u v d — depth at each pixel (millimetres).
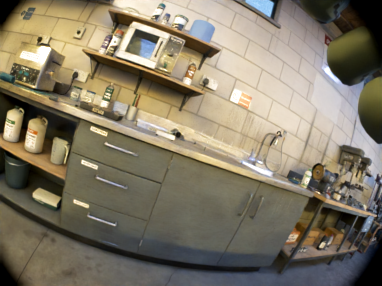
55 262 824
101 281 883
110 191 1054
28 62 896
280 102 1830
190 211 1171
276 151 1914
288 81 1810
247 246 1329
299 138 1960
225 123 1748
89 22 1341
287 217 1364
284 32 1711
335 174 1795
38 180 1377
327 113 2000
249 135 1815
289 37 1735
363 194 2630
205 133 1726
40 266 718
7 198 920
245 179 1208
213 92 1678
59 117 1430
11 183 1033
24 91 819
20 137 1145
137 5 1400
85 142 981
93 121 947
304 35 1765
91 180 1021
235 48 1643
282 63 1764
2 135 981
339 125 2094
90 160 1002
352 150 1921
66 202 1008
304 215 2211
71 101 1162
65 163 1178
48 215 1059
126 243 1130
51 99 840
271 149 1896
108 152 1016
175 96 1621
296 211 1376
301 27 1741
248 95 1746
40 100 856
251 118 1791
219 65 1644
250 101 1753
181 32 1304
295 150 1970
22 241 790
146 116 1580
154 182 1096
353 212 1665
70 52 1361
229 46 1629
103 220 1074
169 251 1199
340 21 1720
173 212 1150
